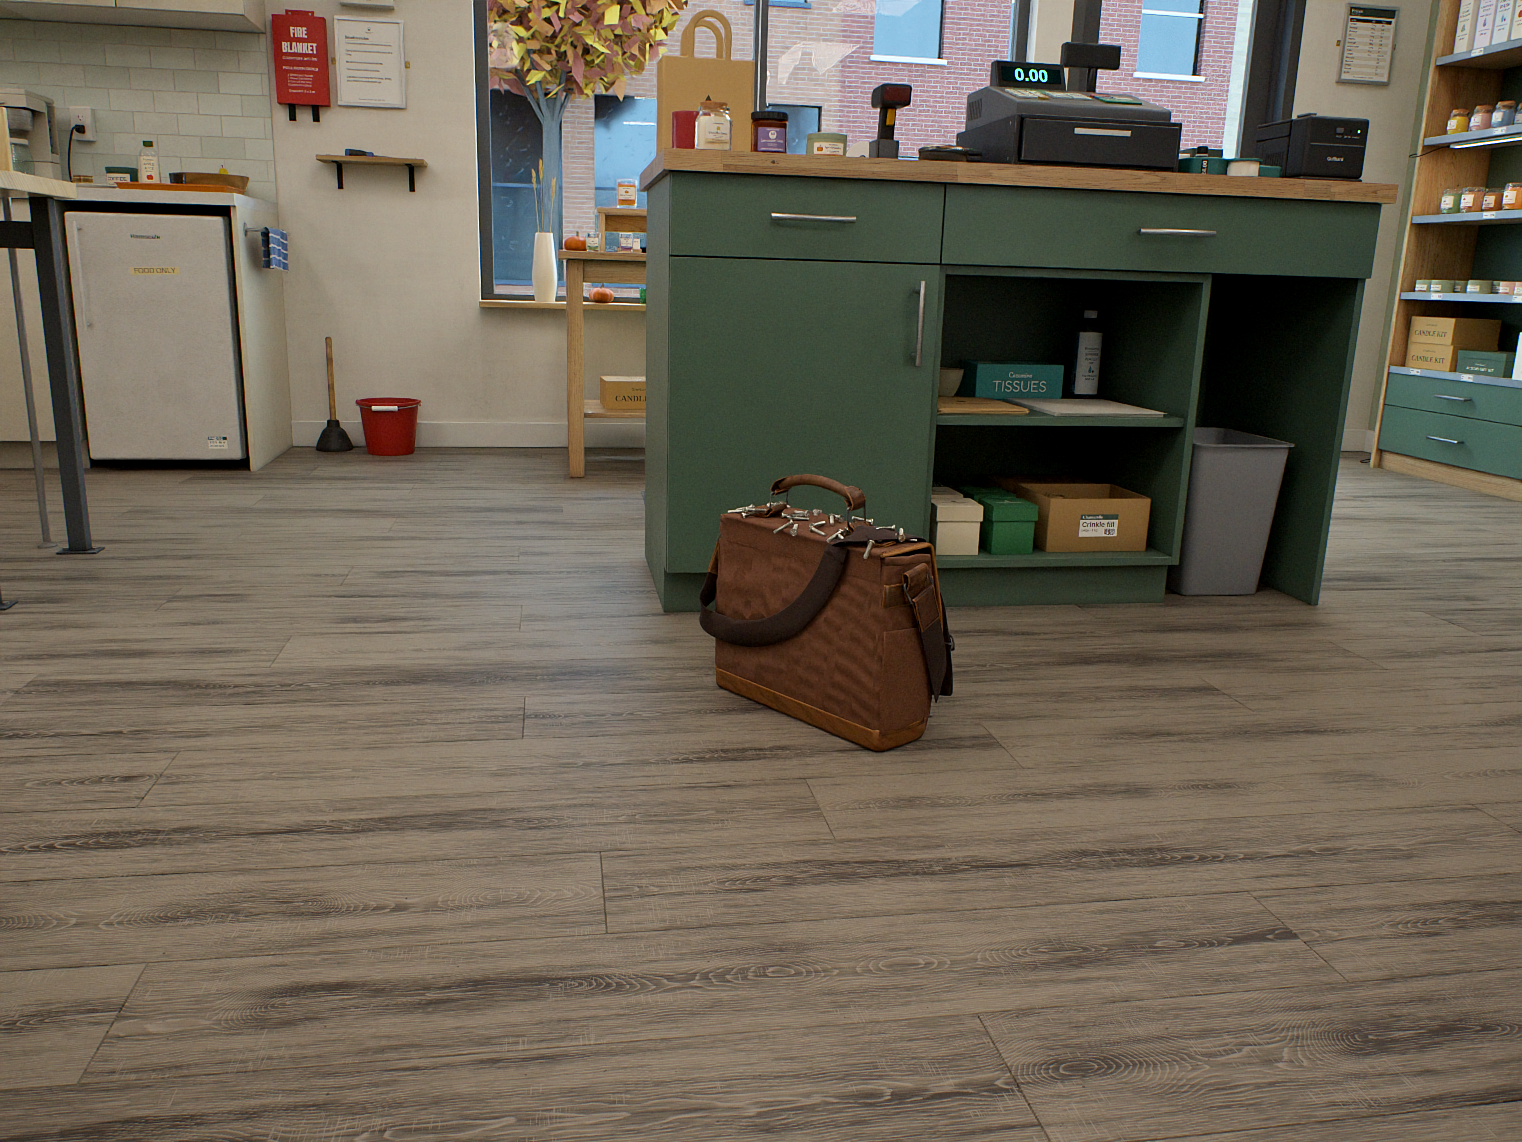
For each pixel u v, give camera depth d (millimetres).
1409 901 1397
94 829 1478
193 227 3829
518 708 1931
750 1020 1138
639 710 1939
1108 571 2658
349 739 1784
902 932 1300
